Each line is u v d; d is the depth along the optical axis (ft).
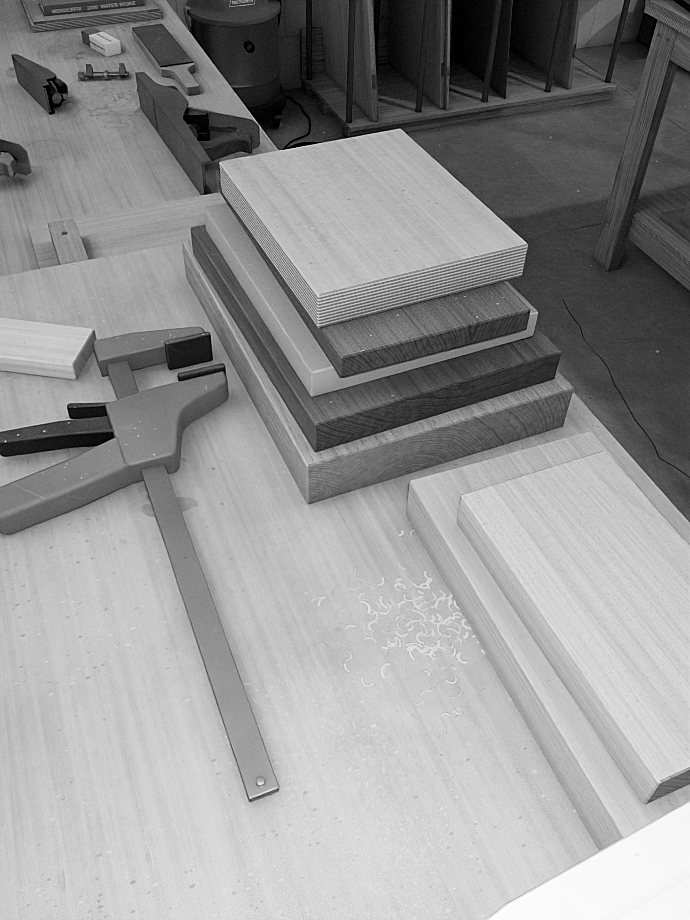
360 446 2.141
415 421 2.204
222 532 2.126
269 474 2.268
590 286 9.009
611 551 1.821
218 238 2.530
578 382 7.906
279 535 2.124
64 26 5.775
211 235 2.600
